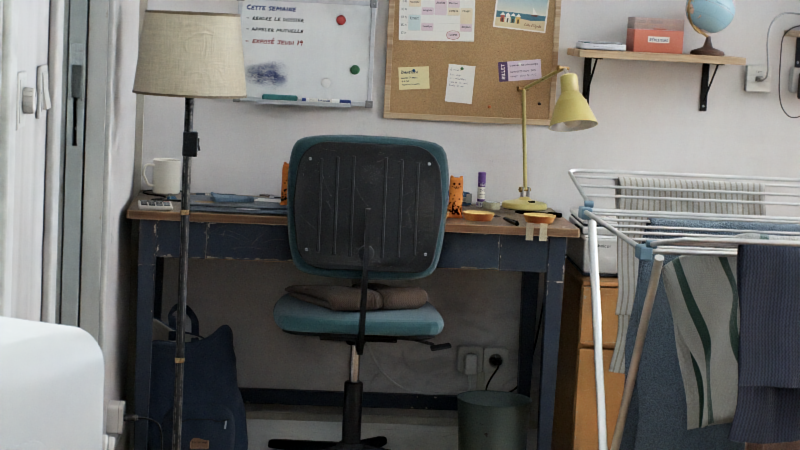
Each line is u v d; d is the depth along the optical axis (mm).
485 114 5212
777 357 2646
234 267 5228
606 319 4831
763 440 2685
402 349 5290
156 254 4717
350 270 4628
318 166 4614
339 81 5176
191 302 5232
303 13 5147
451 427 5319
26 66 2754
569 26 5212
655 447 3281
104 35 4090
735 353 3040
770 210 5315
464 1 5170
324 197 4616
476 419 4874
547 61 5207
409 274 4650
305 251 4615
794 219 3408
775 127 5287
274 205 4754
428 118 5198
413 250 4632
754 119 5280
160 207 4692
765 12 5246
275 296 5246
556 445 5119
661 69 5245
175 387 4507
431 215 4637
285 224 4701
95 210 4135
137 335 4736
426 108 5199
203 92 4306
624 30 5224
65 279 4136
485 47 5190
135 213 4671
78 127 4098
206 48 4307
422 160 4633
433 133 5222
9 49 2464
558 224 4837
